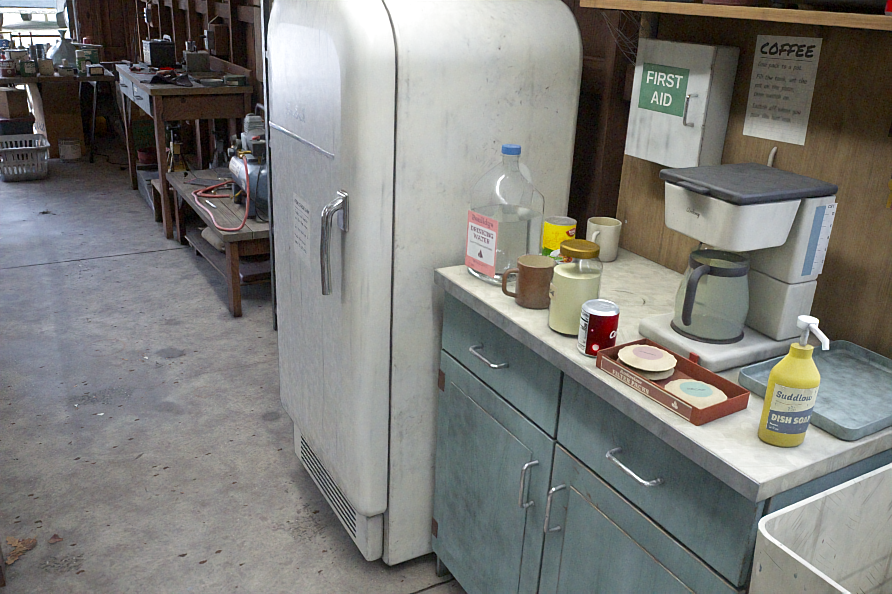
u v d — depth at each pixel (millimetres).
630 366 1325
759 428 1157
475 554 1872
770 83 1553
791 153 1536
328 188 1822
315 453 2371
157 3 7155
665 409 1234
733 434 1171
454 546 1968
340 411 1978
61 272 4160
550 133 1873
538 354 1478
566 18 1830
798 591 950
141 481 2479
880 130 1370
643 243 1942
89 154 6621
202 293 3971
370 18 1593
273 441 2730
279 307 2330
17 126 6271
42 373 3111
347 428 1960
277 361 3303
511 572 1731
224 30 5350
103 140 7467
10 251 4434
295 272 2137
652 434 1263
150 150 6141
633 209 1956
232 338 3493
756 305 1427
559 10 1835
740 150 1643
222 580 2087
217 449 2668
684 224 1347
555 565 1574
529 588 1678
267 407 2945
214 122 5700
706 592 1205
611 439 1358
